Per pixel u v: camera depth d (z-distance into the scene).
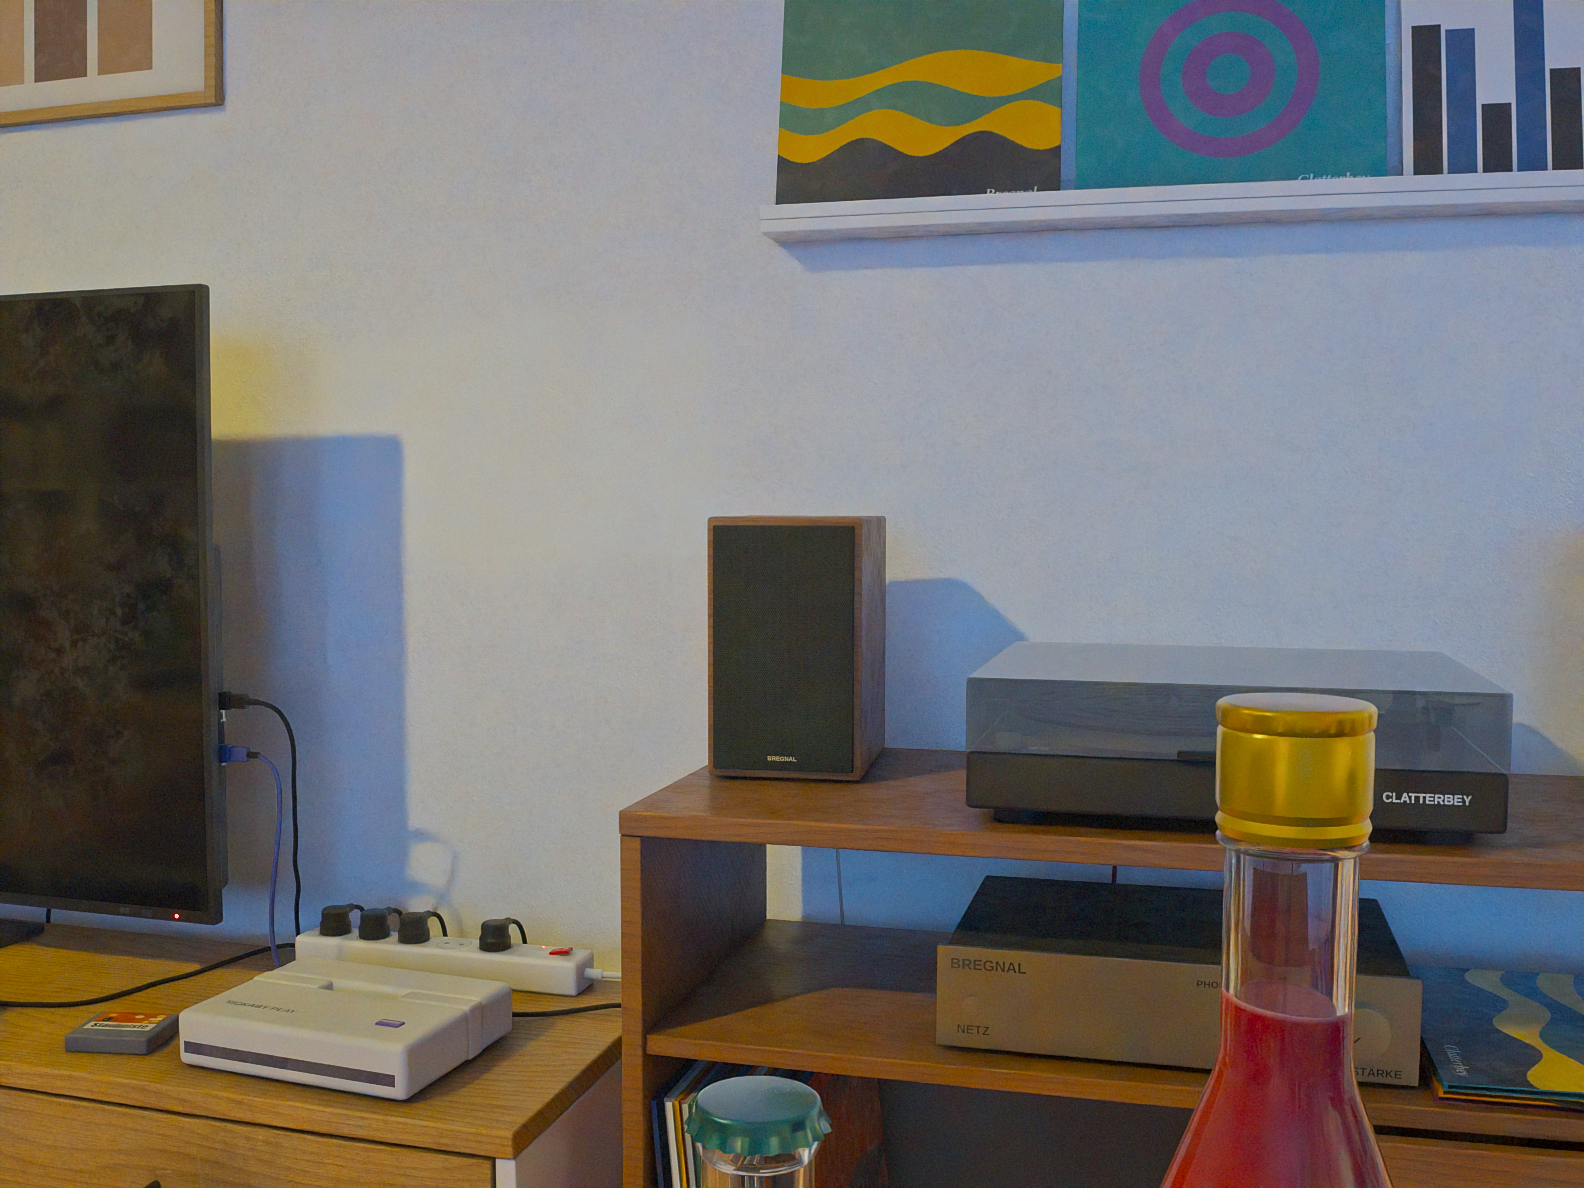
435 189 1.817
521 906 1.842
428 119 1.815
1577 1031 1.249
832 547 1.396
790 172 1.654
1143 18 1.566
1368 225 1.539
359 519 1.871
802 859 1.742
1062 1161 1.605
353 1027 1.377
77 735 1.677
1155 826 1.228
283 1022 1.388
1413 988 1.163
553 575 1.805
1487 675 1.534
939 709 1.689
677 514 1.759
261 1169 1.353
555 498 1.798
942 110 1.615
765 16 1.696
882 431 1.688
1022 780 1.218
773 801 1.333
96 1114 1.400
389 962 1.699
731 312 1.727
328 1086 1.361
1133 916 1.355
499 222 1.797
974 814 1.278
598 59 1.752
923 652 1.690
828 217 1.620
